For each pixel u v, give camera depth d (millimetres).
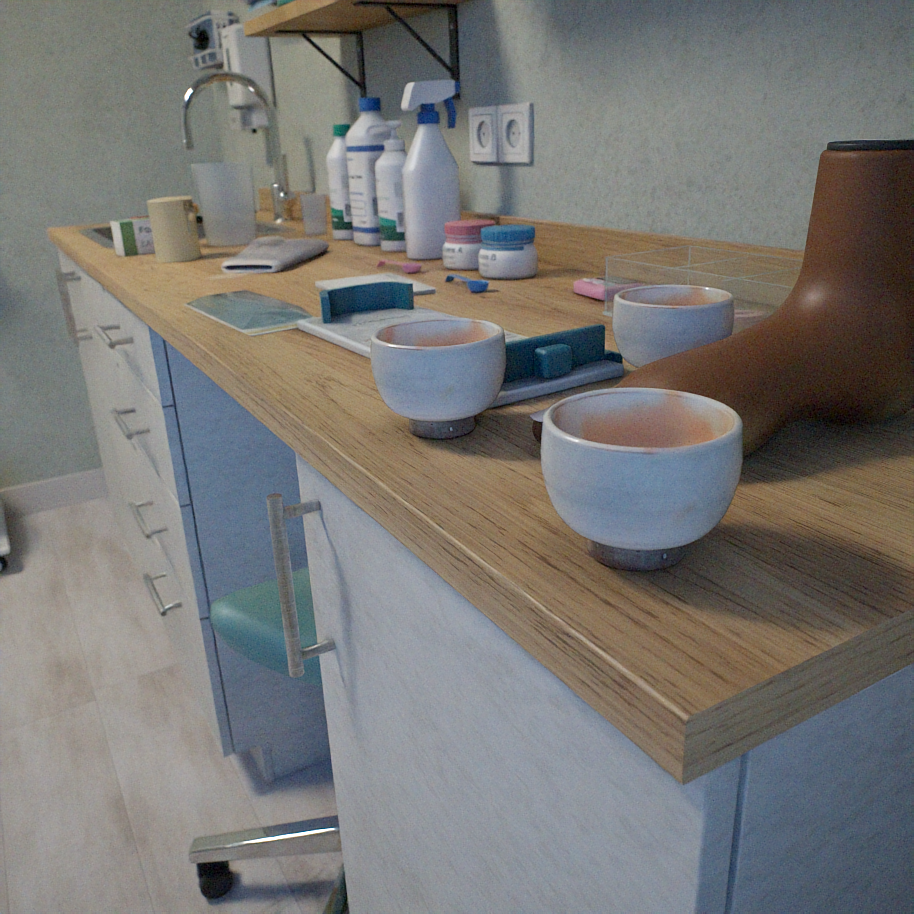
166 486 1350
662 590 362
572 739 385
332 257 1377
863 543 394
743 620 338
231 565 1338
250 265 1301
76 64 2364
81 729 1666
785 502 439
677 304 667
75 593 2172
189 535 1289
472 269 1188
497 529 424
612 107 1073
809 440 521
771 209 896
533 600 360
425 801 580
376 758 659
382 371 526
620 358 673
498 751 458
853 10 771
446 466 505
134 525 1914
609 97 1074
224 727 1423
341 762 755
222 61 2269
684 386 475
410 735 577
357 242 1510
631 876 365
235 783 1509
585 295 976
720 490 348
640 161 1050
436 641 501
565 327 837
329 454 553
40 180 2403
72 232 1949
